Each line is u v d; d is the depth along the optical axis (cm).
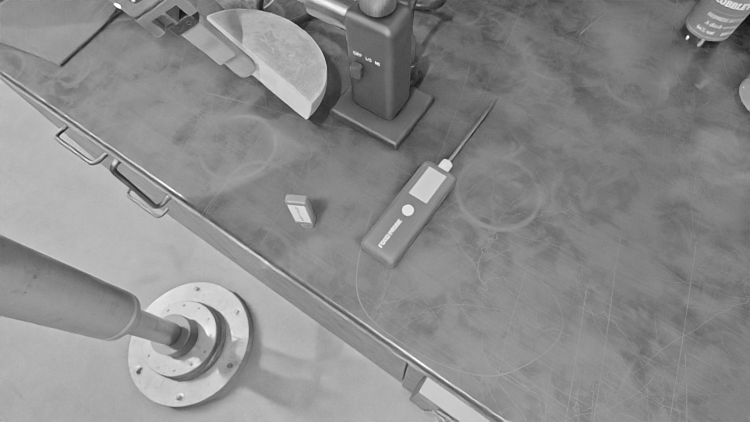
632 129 44.4
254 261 84.3
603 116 45.2
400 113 44.6
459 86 47.6
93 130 46.0
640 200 40.6
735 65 48.1
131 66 50.2
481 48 50.2
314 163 43.4
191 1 32.1
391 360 78.7
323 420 123.5
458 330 35.5
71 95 48.4
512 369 34.0
